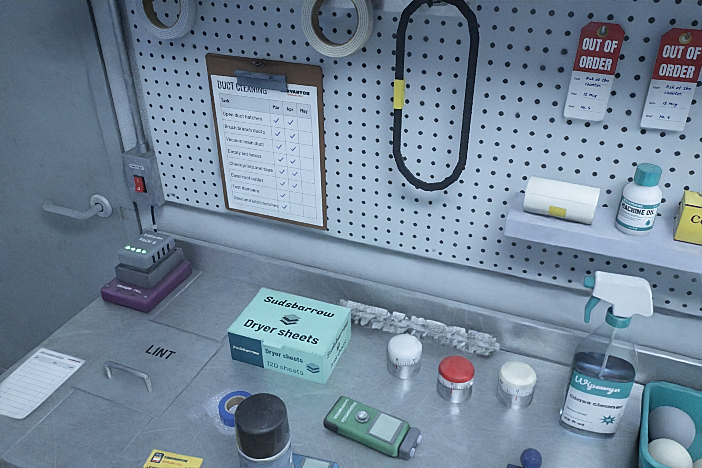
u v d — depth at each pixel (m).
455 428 0.968
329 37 0.955
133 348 1.126
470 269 1.098
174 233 1.362
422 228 1.067
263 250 1.279
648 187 0.814
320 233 1.165
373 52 0.939
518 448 0.934
